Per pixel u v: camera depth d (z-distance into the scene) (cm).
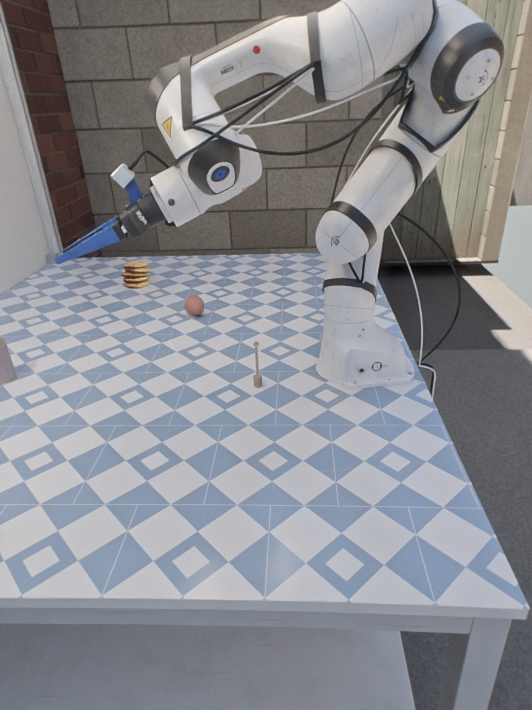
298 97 228.7
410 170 86.5
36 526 75.6
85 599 64.6
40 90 209.5
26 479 85.2
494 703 120.6
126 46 223.0
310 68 67.5
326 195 248.3
